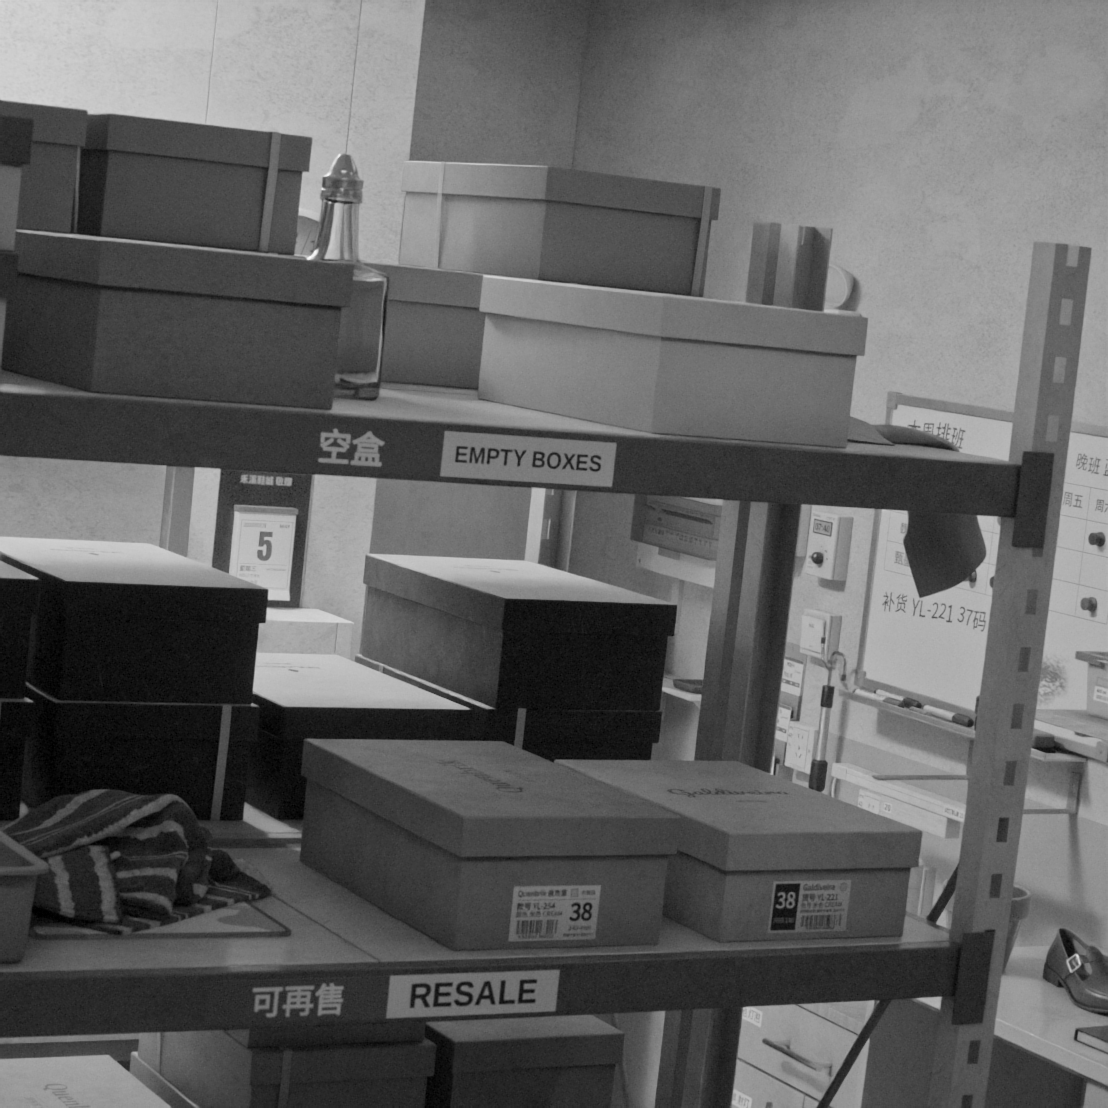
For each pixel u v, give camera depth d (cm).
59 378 206.5
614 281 275.2
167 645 257.2
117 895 216.3
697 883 237.2
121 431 197.9
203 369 204.3
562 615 276.8
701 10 582.2
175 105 459.5
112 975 203.5
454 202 286.6
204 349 204.1
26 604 250.0
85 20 449.9
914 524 255.7
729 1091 280.6
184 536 444.4
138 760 256.8
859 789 523.0
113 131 247.6
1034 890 477.5
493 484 213.1
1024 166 487.8
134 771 256.8
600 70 617.7
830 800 252.3
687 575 564.9
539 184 270.5
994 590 241.3
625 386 227.4
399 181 481.3
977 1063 244.5
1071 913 468.8
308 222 471.2
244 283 204.3
